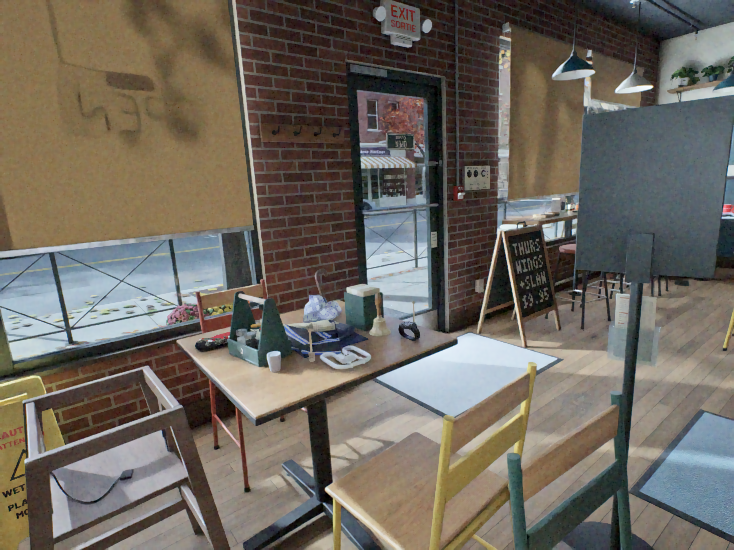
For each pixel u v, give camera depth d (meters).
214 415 2.096
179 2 1.992
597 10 4.422
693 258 1.119
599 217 1.233
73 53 1.775
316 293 2.768
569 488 1.752
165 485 1.166
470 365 2.963
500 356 3.086
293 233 2.603
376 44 2.793
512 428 1.031
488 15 3.435
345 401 2.572
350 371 1.247
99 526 1.688
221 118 2.183
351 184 2.822
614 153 1.178
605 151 1.191
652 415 2.243
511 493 0.688
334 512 1.185
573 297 3.997
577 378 2.700
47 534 0.977
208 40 2.094
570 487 1.757
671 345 3.129
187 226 2.152
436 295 3.612
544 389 2.583
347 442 2.155
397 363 1.302
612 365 2.856
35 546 0.964
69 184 1.827
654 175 1.134
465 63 3.344
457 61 3.253
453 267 3.594
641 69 5.209
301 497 1.786
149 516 1.495
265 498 1.792
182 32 2.018
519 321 3.234
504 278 3.533
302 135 2.528
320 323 1.564
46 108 1.745
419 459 1.278
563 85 4.160
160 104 2.001
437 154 3.366
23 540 1.639
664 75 5.611
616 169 1.183
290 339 1.394
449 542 0.990
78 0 1.761
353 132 2.858
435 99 3.284
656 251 1.166
